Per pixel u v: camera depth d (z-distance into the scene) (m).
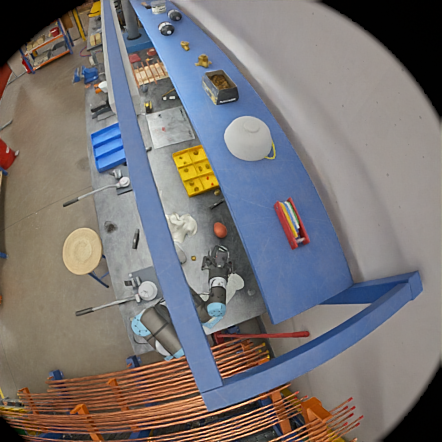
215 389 0.241
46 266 1.924
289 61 0.434
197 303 0.846
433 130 0.182
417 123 0.207
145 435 1.146
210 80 0.536
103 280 1.910
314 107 0.446
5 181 2.153
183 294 0.267
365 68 0.248
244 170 0.528
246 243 0.488
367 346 0.495
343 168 0.444
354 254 0.499
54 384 1.546
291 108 0.535
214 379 0.244
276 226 0.497
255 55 0.552
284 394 1.384
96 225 2.023
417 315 0.305
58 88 2.537
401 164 0.278
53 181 2.135
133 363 1.641
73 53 2.817
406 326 0.339
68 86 2.533
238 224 0.497
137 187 0.297
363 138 0.346
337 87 0.343
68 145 2.245
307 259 0.481
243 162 0.533
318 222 0.501
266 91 0.608
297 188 0.520
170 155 1.269
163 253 0.278
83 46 2.868
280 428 0.806
